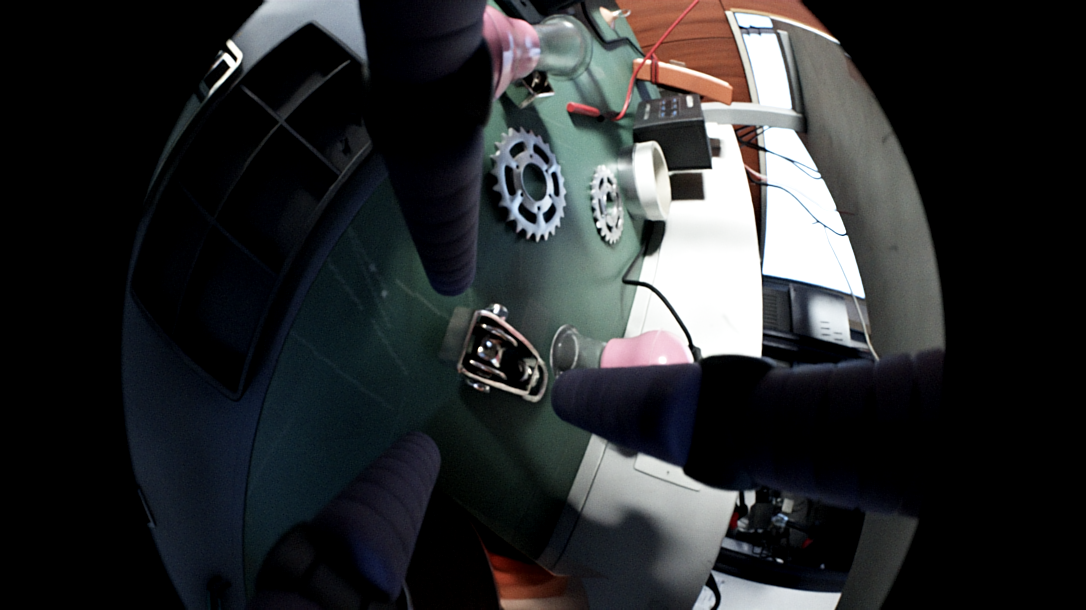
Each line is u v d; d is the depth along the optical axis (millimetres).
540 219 159
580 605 101
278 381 67
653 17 368
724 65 385
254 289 53
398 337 108
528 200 148
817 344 311
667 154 262
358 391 96
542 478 209
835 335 308
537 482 205
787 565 204
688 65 475
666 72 226
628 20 423
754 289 211
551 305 186
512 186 140
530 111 140
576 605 97
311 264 71
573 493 246
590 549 207
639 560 179
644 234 317
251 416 56
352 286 88
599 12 183
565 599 90
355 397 95
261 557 51
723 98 202
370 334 97
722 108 303
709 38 330
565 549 220
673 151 253
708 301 242
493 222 137
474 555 66
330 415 86
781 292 441
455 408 137
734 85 427
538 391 183
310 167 59
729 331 216
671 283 278
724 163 297
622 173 240
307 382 78
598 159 210
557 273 186
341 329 87
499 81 63
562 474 233
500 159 127
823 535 318
